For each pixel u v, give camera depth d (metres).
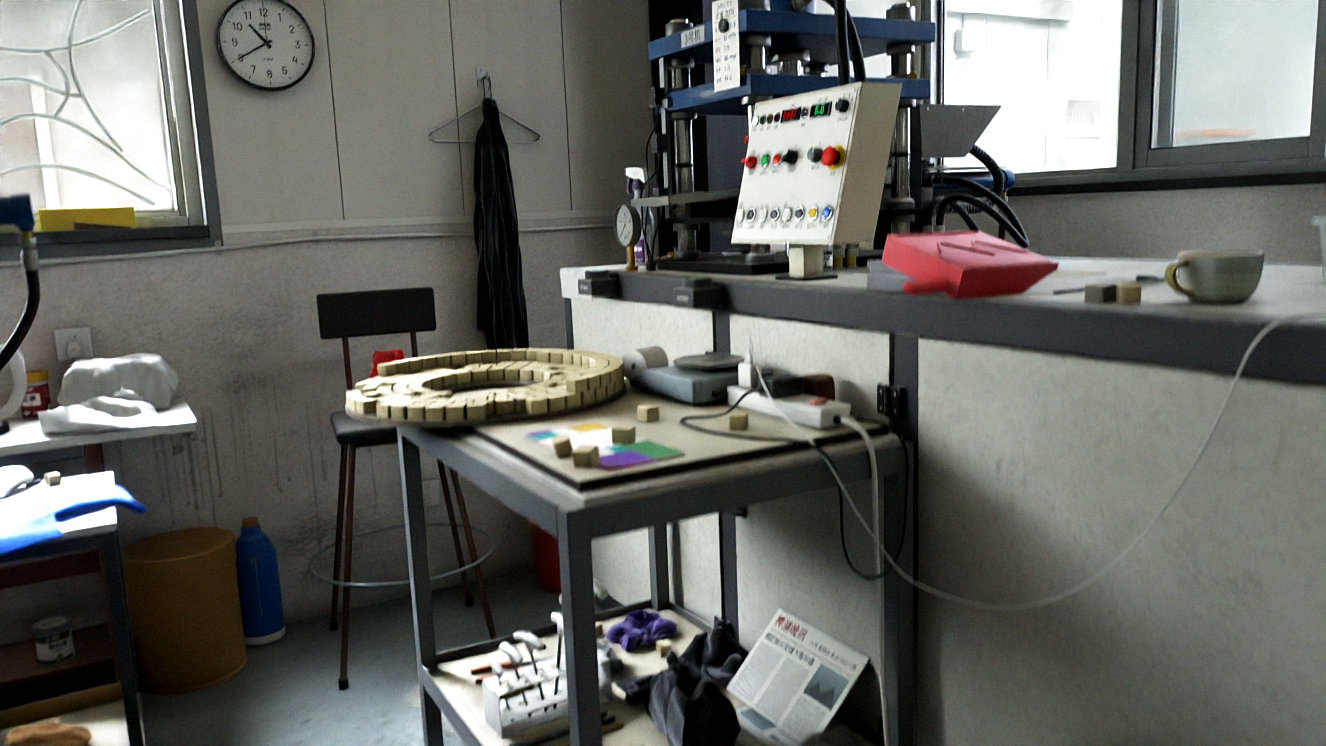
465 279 3.297
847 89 1.833
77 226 2.720
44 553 1.890
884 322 1.631
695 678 1.788
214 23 2.838
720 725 1.698
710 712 1.693
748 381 1.756
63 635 2.572
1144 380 1.224
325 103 3.012
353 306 2.920
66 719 2.277
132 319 2.829
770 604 2.017
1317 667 1.083
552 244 3.434
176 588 2.651
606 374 1.853
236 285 2.953
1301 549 1.083
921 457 1.584
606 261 3.544
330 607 3.211
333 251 3.077
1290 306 1.227
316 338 3.085
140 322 2.840
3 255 2.657
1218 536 1.164
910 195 2.523
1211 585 1.179
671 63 2.401
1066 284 1.651
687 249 2.477
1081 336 1.304
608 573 2.701
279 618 3.019
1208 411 1.157
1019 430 1.404
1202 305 1.276
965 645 1.547
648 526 1.342
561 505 1.306
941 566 1.573
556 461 1.443
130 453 2.869
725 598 2.183
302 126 2.988
